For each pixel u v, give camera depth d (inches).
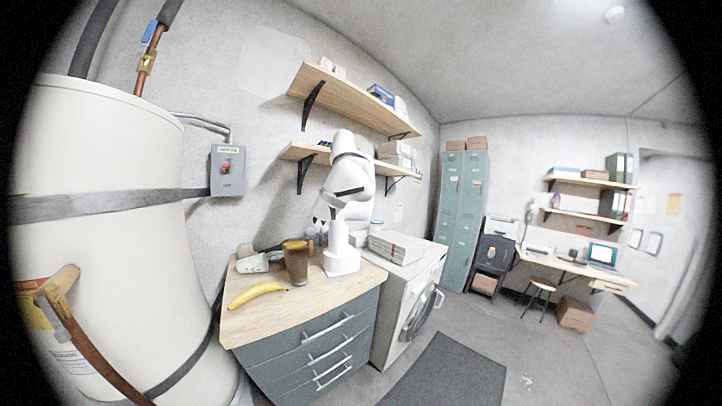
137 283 4.26
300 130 26.67
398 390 22.47
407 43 27.13
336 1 15.68
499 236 48.76
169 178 7.94
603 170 17.35
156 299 5.53
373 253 31.23
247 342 8.86
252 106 19.21
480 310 46.89
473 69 30.21
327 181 12.40
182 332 7.06
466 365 26.01
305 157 24.43
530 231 46.30
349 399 20.45
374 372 27.63
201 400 5.45
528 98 31.23
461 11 13.91
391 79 41.71
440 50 27.07
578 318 20.45
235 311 10.61
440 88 44.60
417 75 40.17
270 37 16.10
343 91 22.77
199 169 15.88
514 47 16.70
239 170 18.76
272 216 26.31
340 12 18.65
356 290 17.87
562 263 27.48
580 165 26.66
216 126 16.14
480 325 39.34
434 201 83.86
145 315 4.22
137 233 4.77
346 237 21.43
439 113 63.70
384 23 21.55
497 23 13.09
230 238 21.16
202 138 15.10
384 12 18.41
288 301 13.95
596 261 20.62
